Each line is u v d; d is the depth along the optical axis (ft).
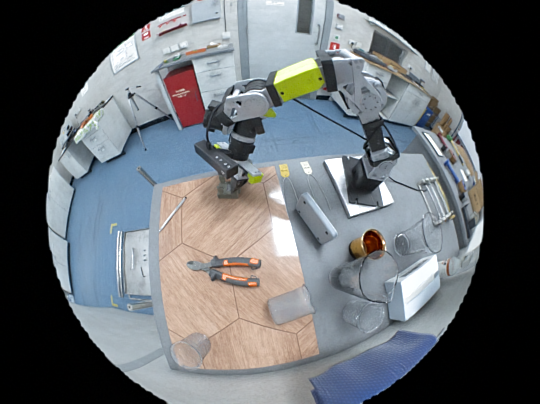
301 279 1.167
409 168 1.698
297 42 3.910
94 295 2.786
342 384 0.322
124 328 1.490
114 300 2.922
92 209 4.146
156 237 1.280
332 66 0.494
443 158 1.720
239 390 0.587
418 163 1.767
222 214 1.382
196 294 1.098
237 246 1.271
